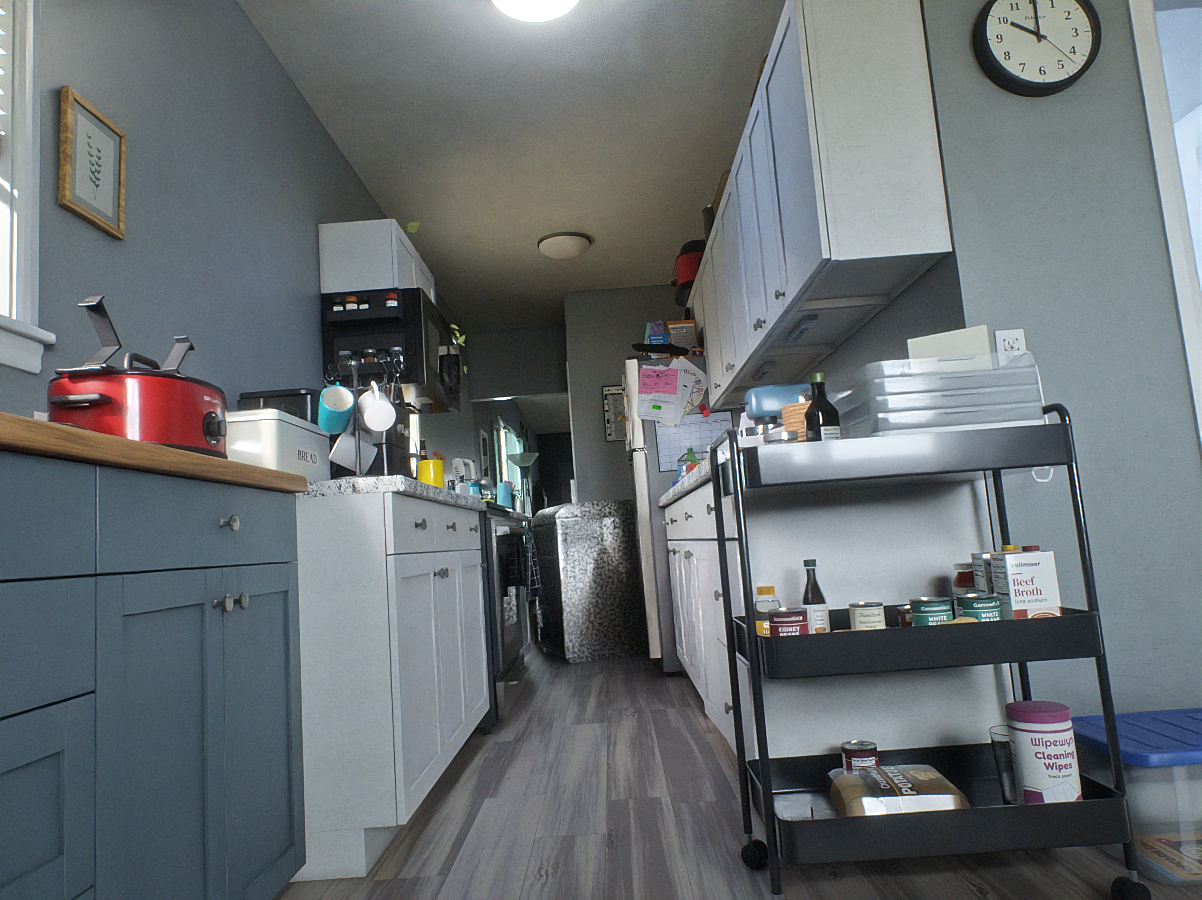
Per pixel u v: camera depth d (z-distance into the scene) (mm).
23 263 1589
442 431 5699
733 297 3353
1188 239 1963
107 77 1950
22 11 1648
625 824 2045
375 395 2068
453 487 4928
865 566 1899
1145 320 1958
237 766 1428
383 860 1925
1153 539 1895
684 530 3186
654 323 4738
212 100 2500
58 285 1713
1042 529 1902
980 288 1974
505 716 3142
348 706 1881
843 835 1416
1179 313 1948
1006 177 2007
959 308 1991
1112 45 2044
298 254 3137
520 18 2852
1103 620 1875
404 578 2029
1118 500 1907
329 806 1855
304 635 1902
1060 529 1901
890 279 2287
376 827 1939
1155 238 1982
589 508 5005
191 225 2306
